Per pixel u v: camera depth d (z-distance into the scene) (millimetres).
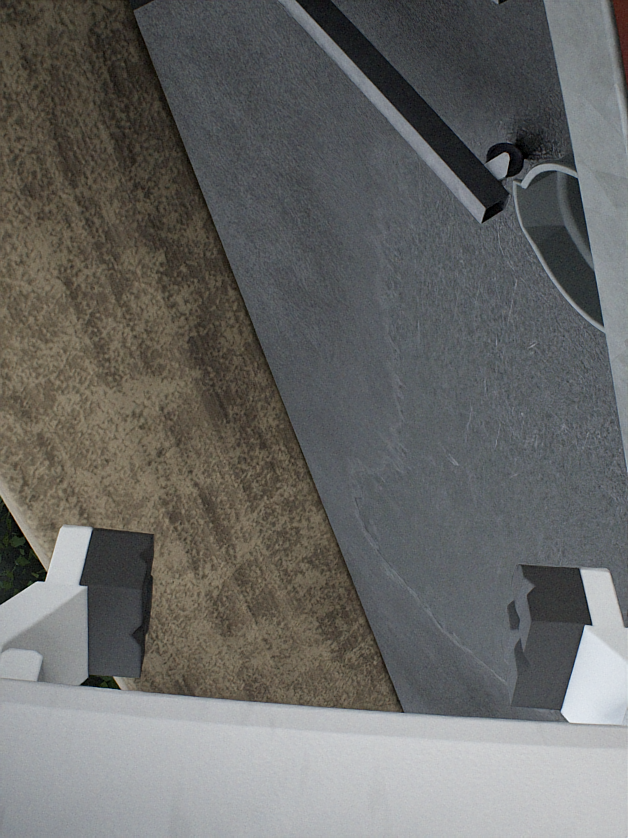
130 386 400
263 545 462
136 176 367
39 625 192
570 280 2099
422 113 2475
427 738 167
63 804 151
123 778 156
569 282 2098
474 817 156
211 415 422
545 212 2089
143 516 427
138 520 426
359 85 2544
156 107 360
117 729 163
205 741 163
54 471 399
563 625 204
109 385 396
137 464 416
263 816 153
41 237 360
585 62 330
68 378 387
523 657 211
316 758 162
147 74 354
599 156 350
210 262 395
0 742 158
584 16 319
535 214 2091
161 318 395
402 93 2489
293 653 497
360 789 158
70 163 354
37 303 369
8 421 382
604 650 200
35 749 158
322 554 480
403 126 2491
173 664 466
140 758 159
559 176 2034
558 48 336
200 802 154
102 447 405
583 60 330
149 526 430
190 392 414
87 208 364
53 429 392
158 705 168
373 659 525
